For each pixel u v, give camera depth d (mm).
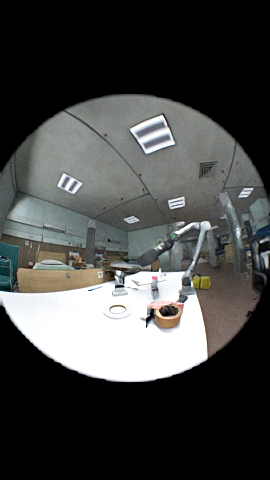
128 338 143
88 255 2612
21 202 1051
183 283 400
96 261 3161
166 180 1585
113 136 680
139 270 2954
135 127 539
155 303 277
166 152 918
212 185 1330
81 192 1879
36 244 1520
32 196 1351
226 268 2253
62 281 570
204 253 4546
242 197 1098
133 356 75
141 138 720
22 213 1132
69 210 2568
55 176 1144
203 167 952
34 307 140
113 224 4328
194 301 286
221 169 783
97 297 427
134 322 225
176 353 60
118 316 251
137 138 724
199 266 4415
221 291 981
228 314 347
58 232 2188
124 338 143
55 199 1882
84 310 270
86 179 1493
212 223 3769
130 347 107
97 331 161
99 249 3522
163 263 4027
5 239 650
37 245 1545
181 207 2642
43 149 447
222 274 1844
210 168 911
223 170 774
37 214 1574
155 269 2767
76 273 711
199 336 84
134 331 175
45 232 1808
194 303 269
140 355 77
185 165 1085
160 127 491
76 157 912
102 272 991
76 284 680
